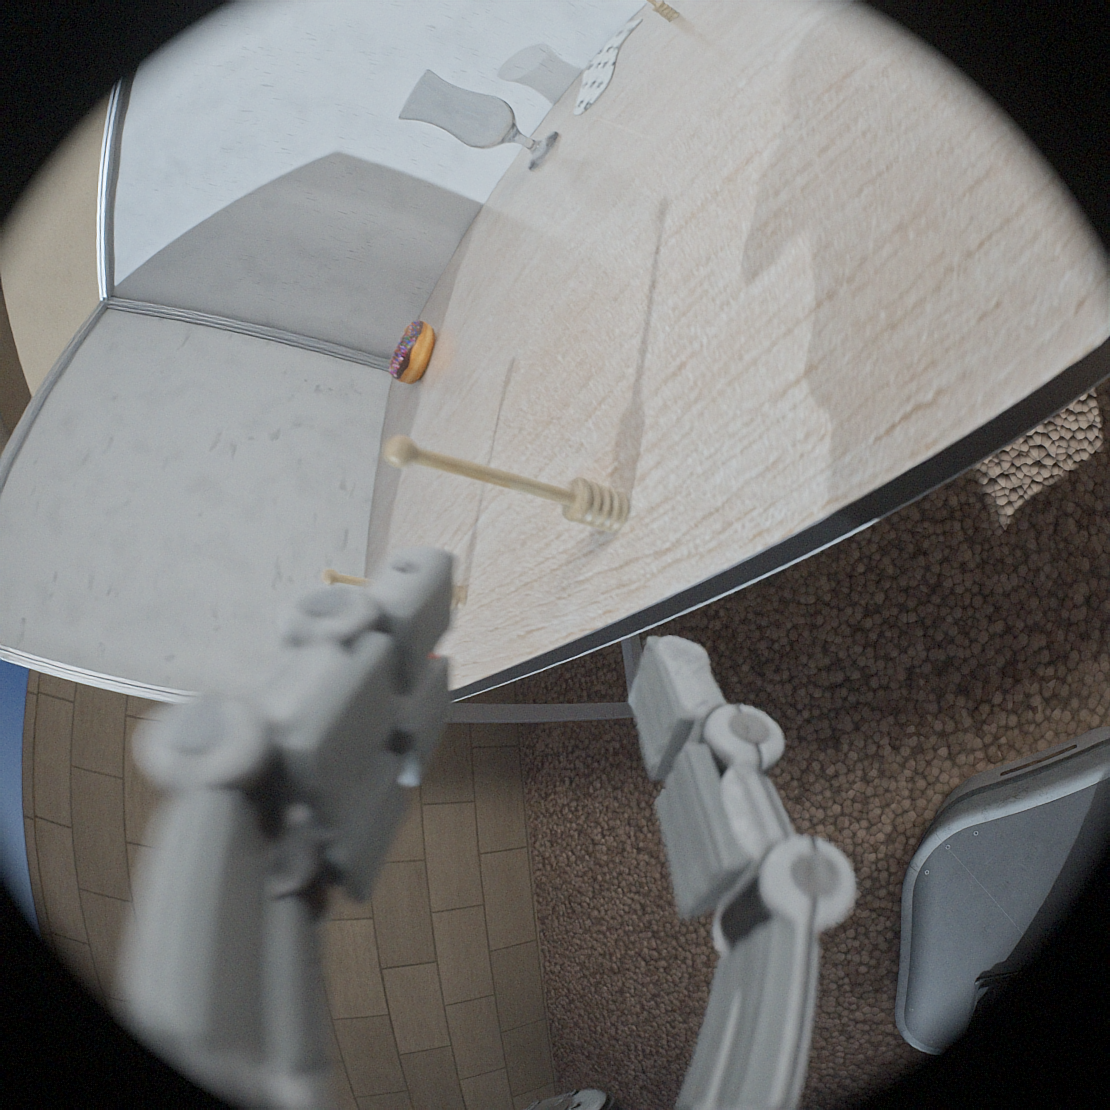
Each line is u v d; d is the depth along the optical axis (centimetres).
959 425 8.9
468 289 55.3
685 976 80.6
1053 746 33.9
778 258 14.8
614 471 22.2
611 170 28.2
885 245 10.5
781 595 91.4
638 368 21.9
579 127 36.4
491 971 116.5
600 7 31.1
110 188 35.9
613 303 24.8
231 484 66.5
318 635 5.9
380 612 6.9
